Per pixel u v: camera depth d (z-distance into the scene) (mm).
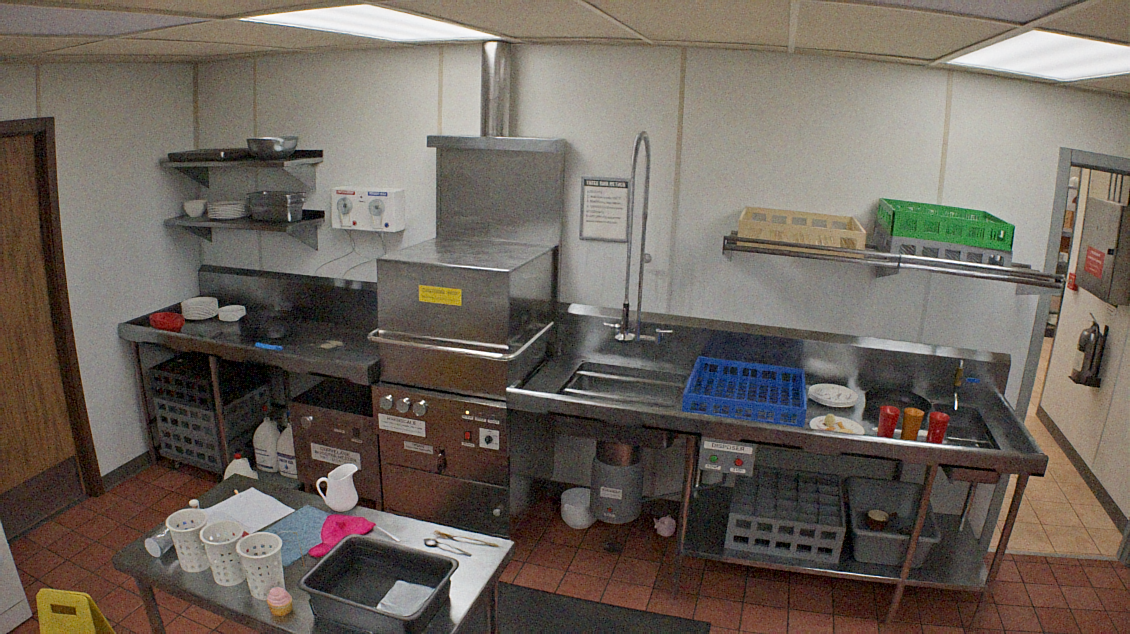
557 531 3653
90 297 3442
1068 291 4806
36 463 3197
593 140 3416
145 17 1946
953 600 3036
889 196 3092
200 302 4068
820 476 3355
